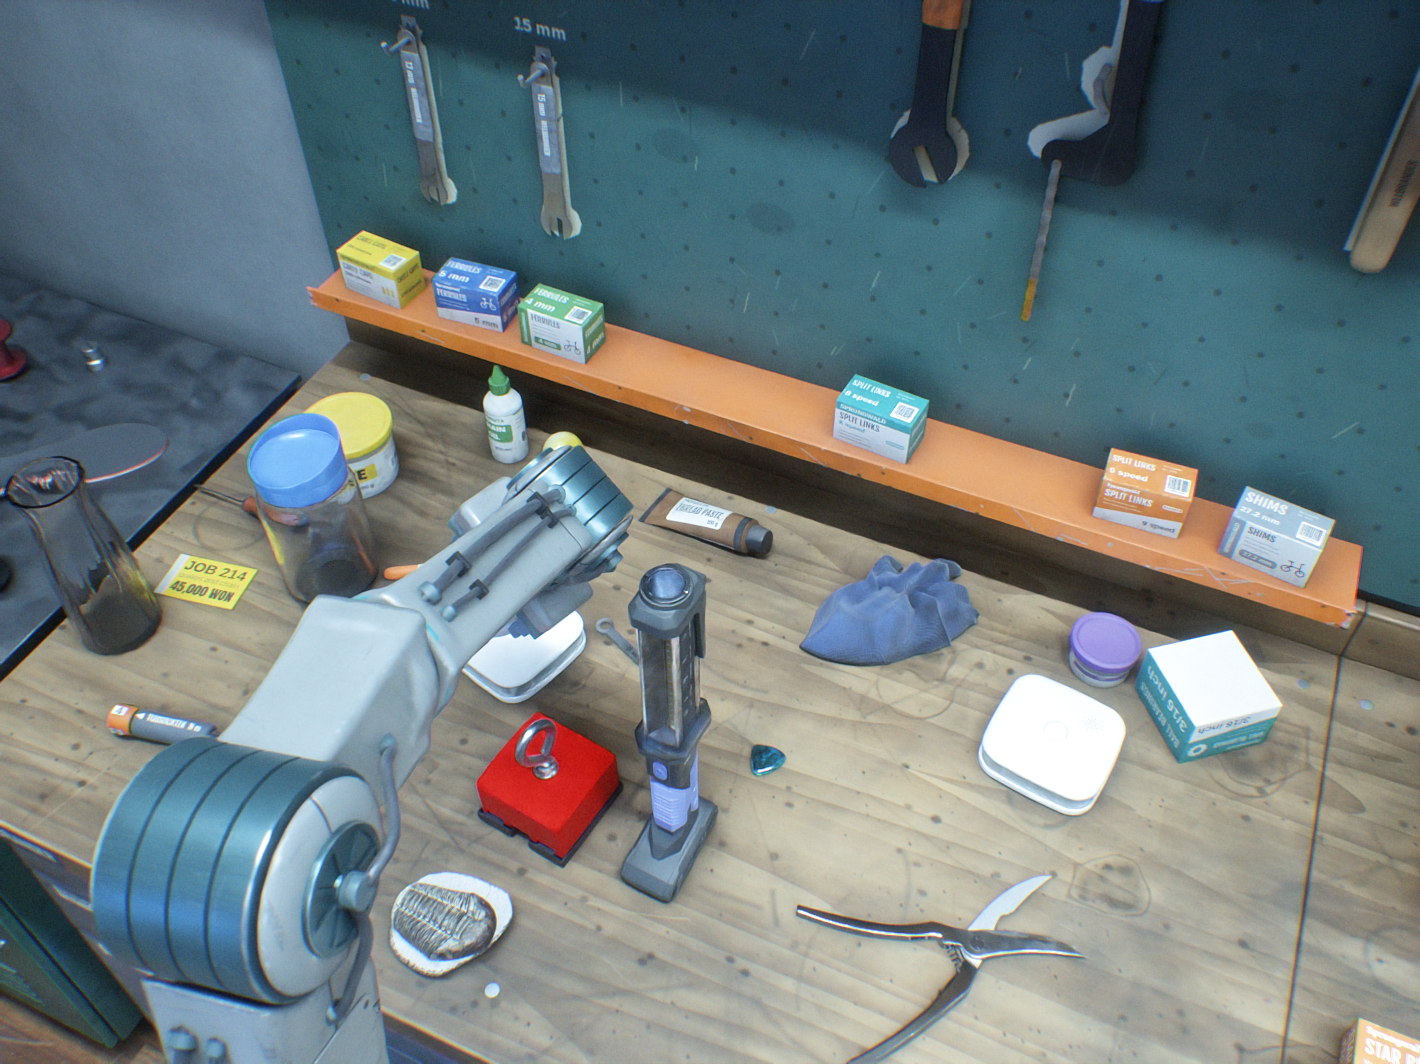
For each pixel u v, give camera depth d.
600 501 0.826
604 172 1.267
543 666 1.230
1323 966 1.063
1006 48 1.014
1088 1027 1.027
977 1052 1.013
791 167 1.172
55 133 1.628
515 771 1.117
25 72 1.572
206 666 1.264
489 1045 1.013
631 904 1.096
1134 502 1.181
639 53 1.159
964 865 1.123
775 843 1.137
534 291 1.362
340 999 0.573
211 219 1.613
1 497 1.558
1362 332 1.049
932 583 1.265
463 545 0.698
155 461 1.603
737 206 1.227
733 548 1.357
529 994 1.042
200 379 1.710
